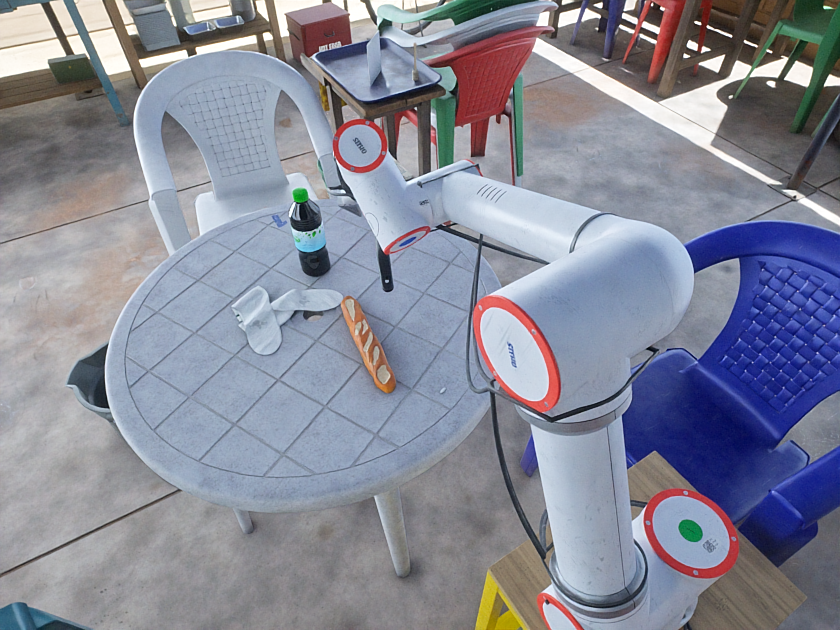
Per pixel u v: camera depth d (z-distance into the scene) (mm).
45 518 1570
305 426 937
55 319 2085
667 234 533
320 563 1473
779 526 919
